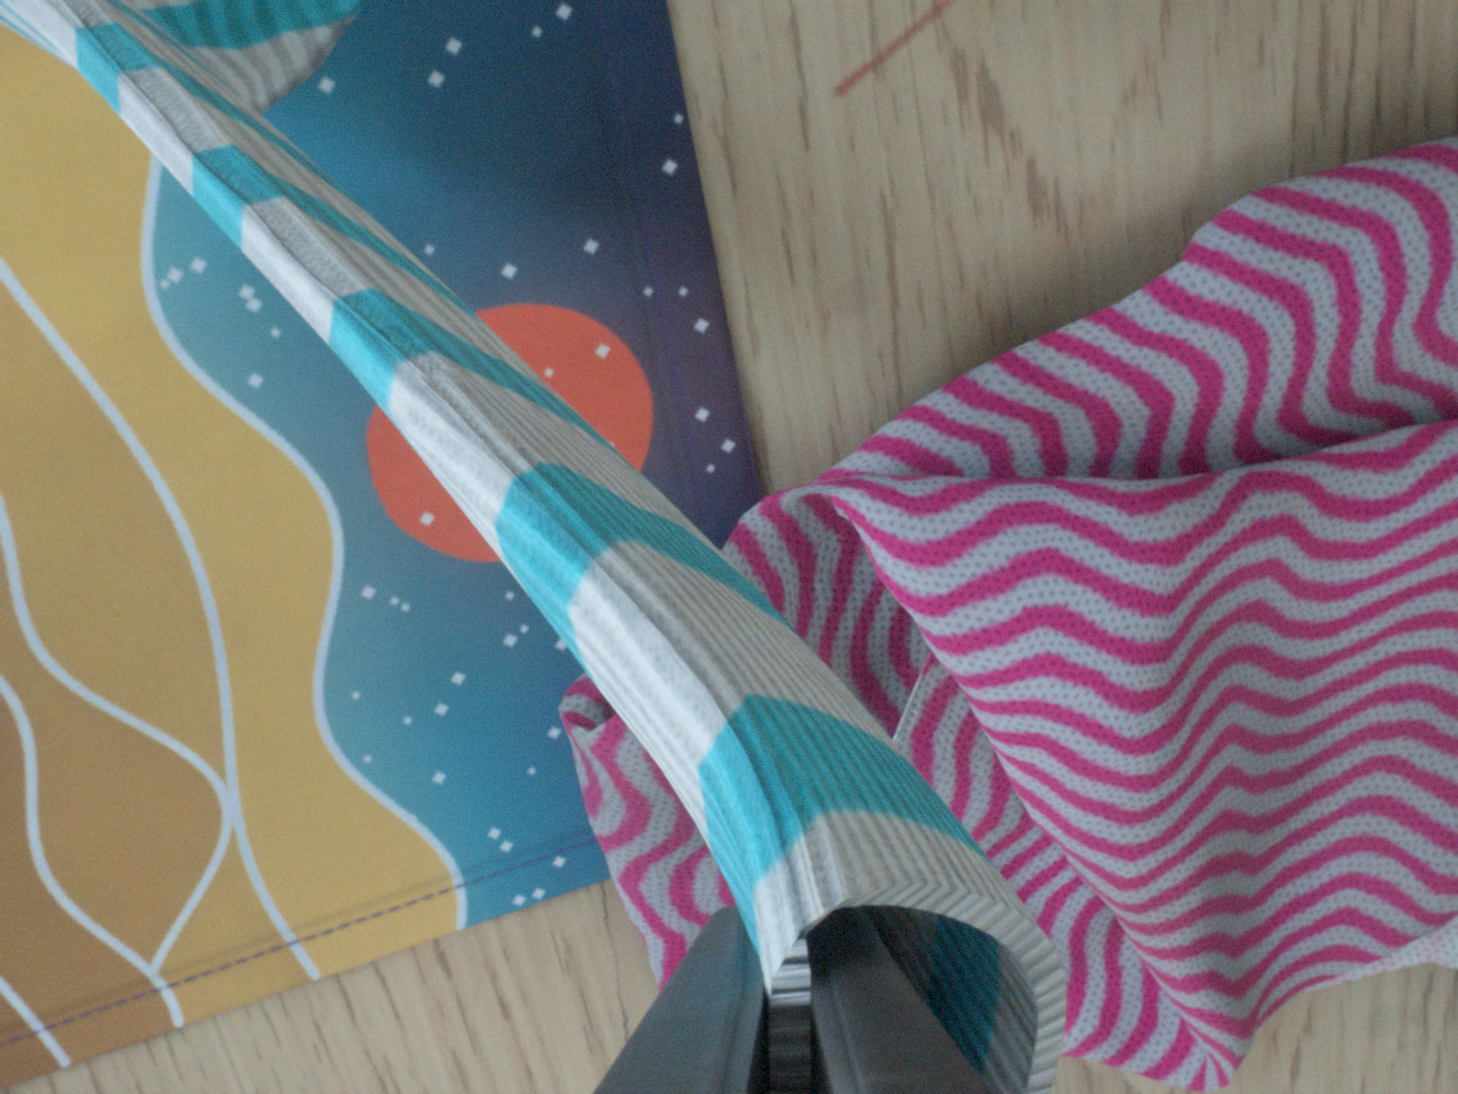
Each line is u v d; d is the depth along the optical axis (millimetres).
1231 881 436
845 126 365
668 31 347
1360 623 419
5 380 344
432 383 150
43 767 377
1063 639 384
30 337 342
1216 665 406
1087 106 375
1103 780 403
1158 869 420
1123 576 385
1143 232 390
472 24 338
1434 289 390
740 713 132
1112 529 384
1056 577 382
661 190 359
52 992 398
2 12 256
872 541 377
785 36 355
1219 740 416
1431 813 448
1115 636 387
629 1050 116
